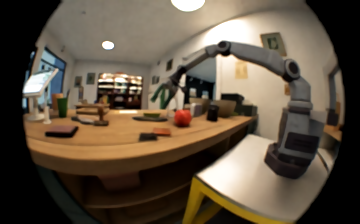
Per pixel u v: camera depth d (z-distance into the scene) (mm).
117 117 376
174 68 2619
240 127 459
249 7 661
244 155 299
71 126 129
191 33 1860
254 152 308
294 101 157
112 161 110
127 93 3715
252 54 250
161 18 1325
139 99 4409
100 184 186
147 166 152
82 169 69
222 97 931
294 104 156
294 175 80
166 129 282
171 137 243
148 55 3205
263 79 908
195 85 6709
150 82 4376
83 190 98
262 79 920
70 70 1742
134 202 178
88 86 2712
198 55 390
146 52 2933
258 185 132
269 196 80
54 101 155
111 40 1759
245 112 727
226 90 1385
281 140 170
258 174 174
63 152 52
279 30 515
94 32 1116
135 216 206
